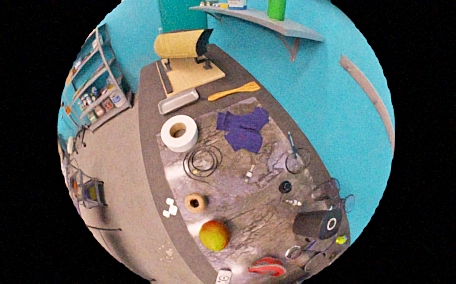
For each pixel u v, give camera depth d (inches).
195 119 25.55
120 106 71.61
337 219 8.76
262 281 9.23
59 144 30.59
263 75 29.26
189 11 32.74
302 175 19.57
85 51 26.34
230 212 17.23
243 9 14.91
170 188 18.98
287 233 14.69
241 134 23.36
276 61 22.95
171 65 35.27
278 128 24.32
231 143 22.82
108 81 62.09
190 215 16.88
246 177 19.42
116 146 61.30
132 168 55.22
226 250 13.87
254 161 21.25
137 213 43.65
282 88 25.34
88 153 57.41
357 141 12.13
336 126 15.88
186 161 21.34
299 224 13.58
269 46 22.26
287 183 17.76
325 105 16.80
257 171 20.39
